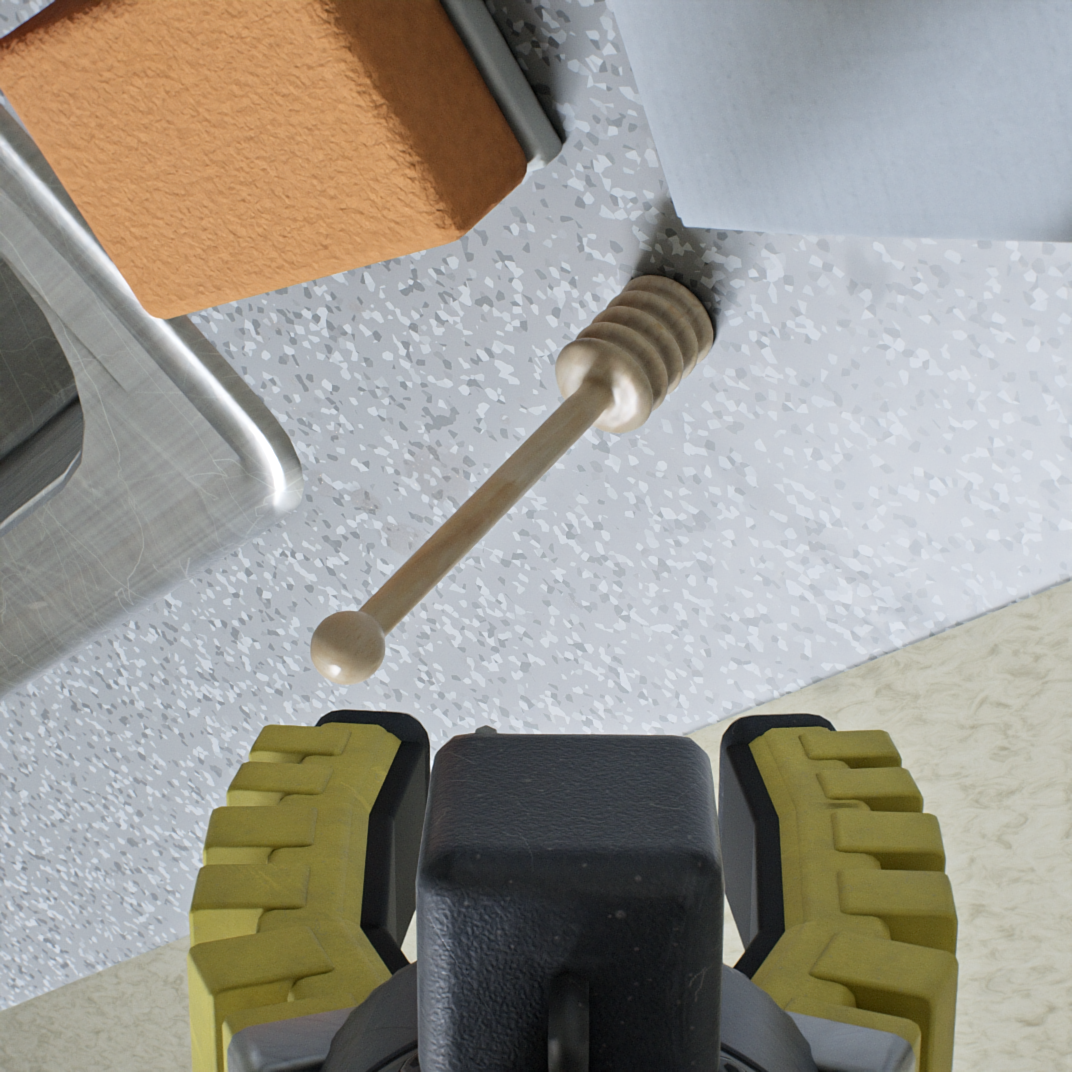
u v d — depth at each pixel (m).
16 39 0.479
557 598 0.549
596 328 0.461
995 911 1.988
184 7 0.444
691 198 0.316
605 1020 0.189
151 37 0.454
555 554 0.540
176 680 0.660
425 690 0.599
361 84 0.433
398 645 0.594
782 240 0.449
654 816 0.192
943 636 1.829
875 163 0.296
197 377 0.565
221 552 0.605
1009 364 0.438
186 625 0.640
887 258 0.438
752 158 0.306
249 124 0.454
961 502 0.464
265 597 0.612
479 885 0.186
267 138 0.453
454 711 0.598
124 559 0.631
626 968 0.188
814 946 0.245
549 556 0.541
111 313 0.571
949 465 0.460
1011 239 0.291
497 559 0.552
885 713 1.916
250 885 0.256
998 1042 2.091
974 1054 2.120
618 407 0.460
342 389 0.546
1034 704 1.820
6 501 0.724
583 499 0.524
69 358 0.592
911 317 0.444
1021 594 0.470
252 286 0.482
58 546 0.646
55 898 0.781
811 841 0.267
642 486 0.511
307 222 0.461
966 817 1.938
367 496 0.564
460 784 0.198
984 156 0.286
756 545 0.503
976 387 0.445
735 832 0.288
